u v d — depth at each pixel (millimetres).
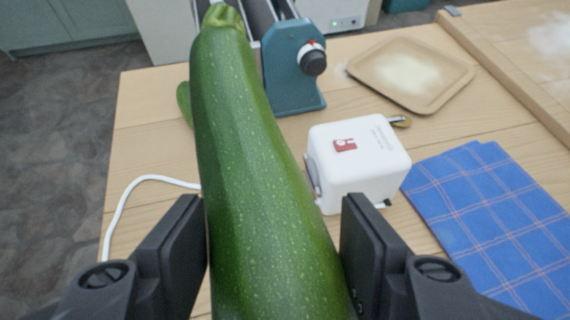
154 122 541
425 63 622
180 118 545
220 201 107
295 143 505
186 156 493
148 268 70
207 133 122
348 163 355
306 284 89
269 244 94
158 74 621
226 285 94
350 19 2004
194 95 135
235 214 101
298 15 441
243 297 88
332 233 410
